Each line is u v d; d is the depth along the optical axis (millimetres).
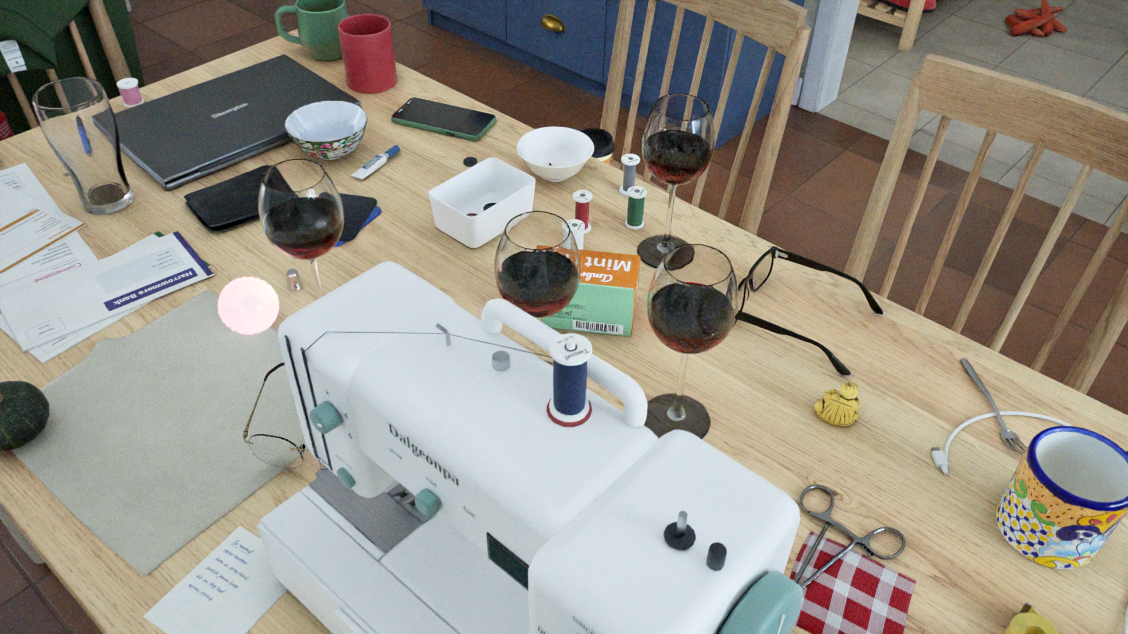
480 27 3185
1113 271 2370
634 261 1044
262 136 1333
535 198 1260
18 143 1345
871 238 1487
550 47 3003
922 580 826
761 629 483
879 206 1453
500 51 3226
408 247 1175
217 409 964
